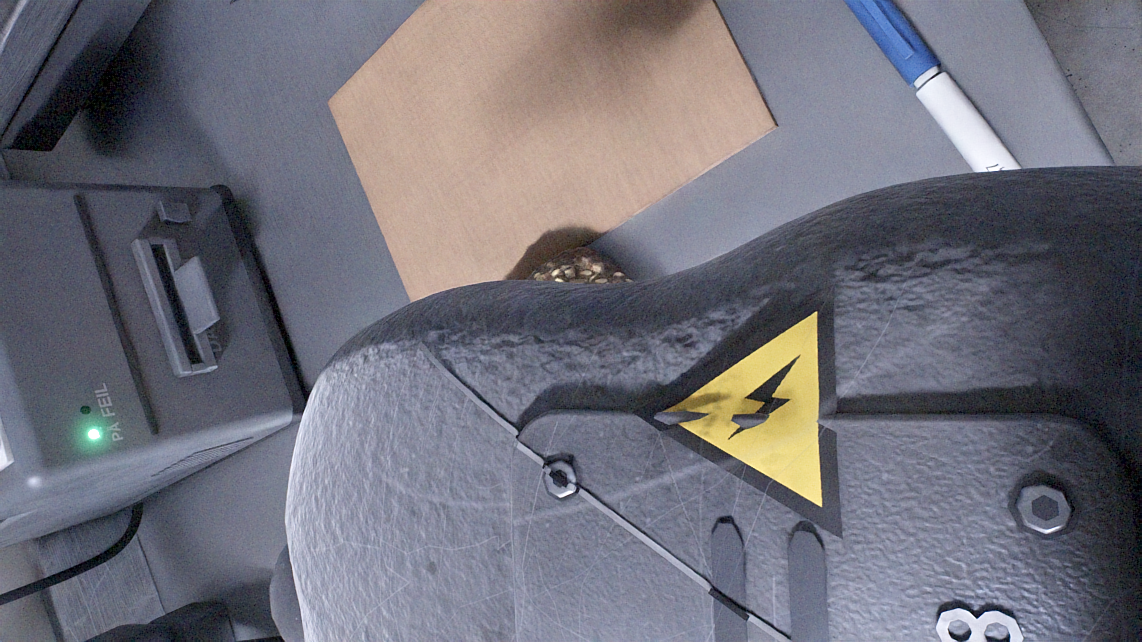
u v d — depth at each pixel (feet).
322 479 0.238
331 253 1.223
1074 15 2.997
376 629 0.222
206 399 1.147
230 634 1.529
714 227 0.853
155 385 1.094
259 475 1.421
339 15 1.140
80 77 1.438
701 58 0.820
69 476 0.974
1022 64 0.673
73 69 1.411
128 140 1.519
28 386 0.967
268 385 1.239
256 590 1.479
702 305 0.184
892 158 0.741
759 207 0.821
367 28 1.111
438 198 1.058
